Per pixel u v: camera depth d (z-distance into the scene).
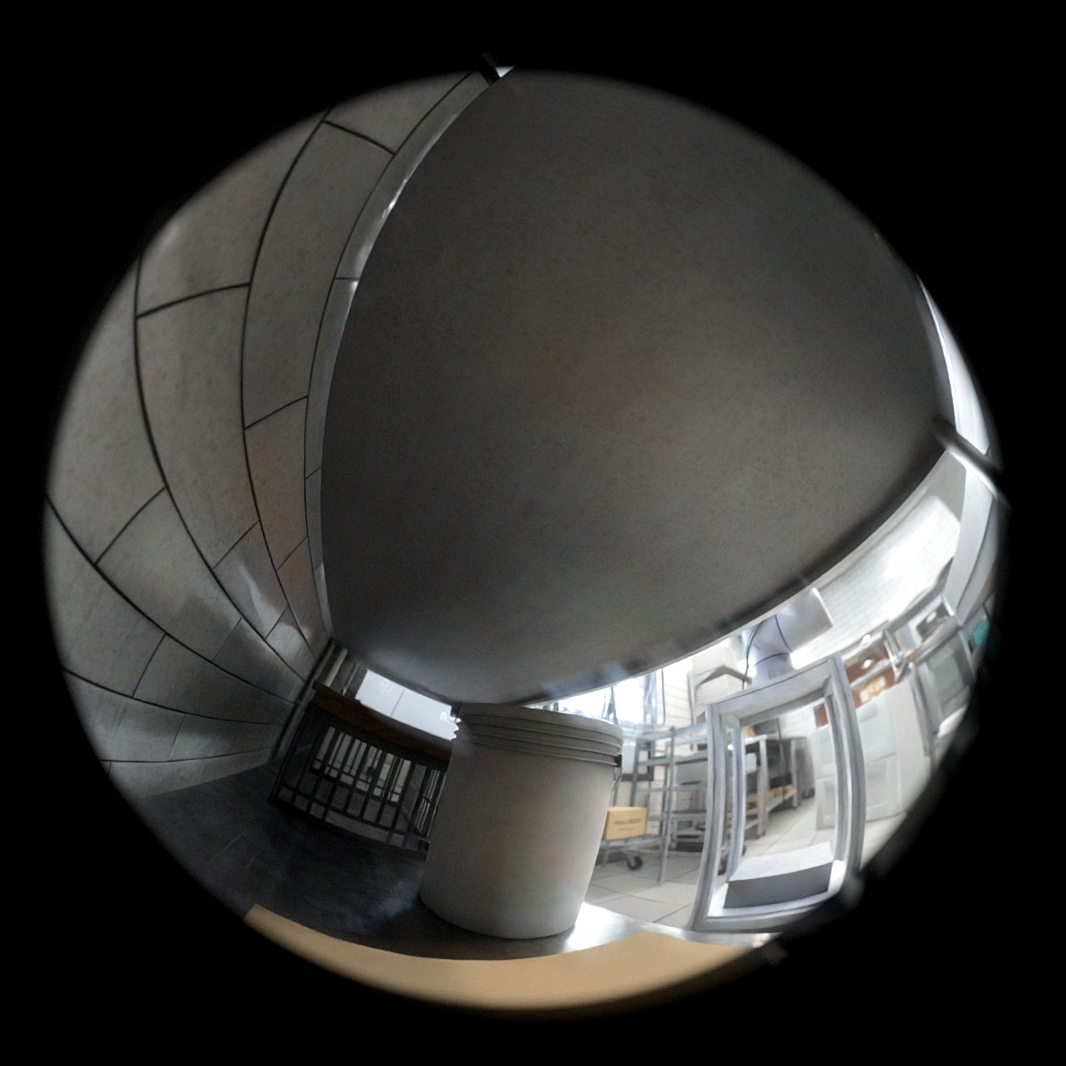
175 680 0.144
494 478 0.332
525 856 0.202
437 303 0.203
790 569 0.317
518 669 0.707
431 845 0.243
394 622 0.675
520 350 0.228
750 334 0.158
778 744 1.678
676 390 0.220
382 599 0.603
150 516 0.098
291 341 0.176
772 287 0.116
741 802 0.478
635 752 1.380
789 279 0.101
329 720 0.423
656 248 0.134
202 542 0.181
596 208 0.119
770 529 0.287
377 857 0.250
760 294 0.127
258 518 0.279
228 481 0.195
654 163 0.066
